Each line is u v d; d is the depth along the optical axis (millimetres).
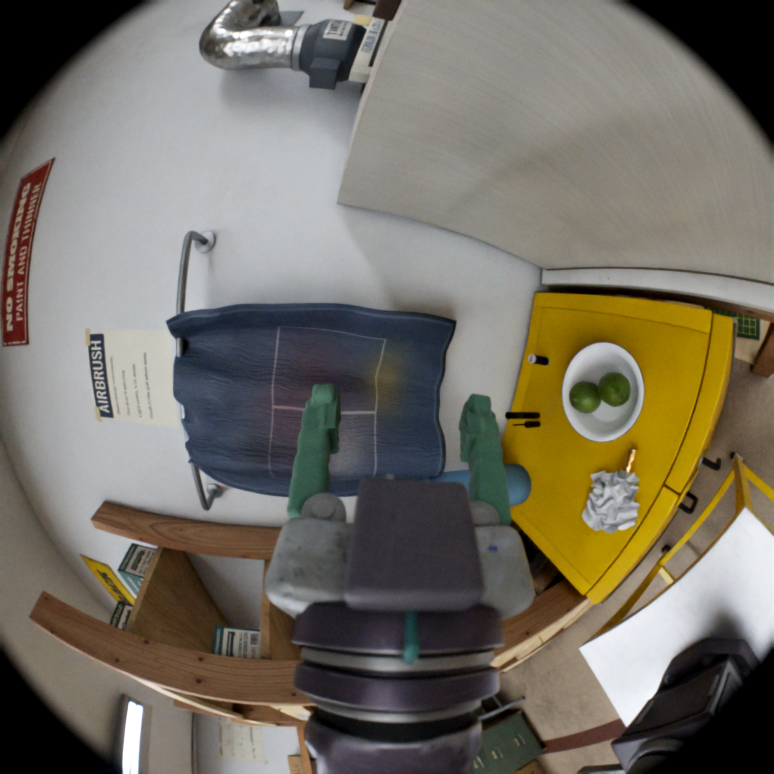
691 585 149
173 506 495
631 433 319
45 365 270
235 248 382
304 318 376
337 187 392
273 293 431
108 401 373
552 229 311
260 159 328
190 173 292
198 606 508
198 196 319
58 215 169
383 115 148
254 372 398
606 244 276
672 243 165
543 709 650
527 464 574
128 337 357
